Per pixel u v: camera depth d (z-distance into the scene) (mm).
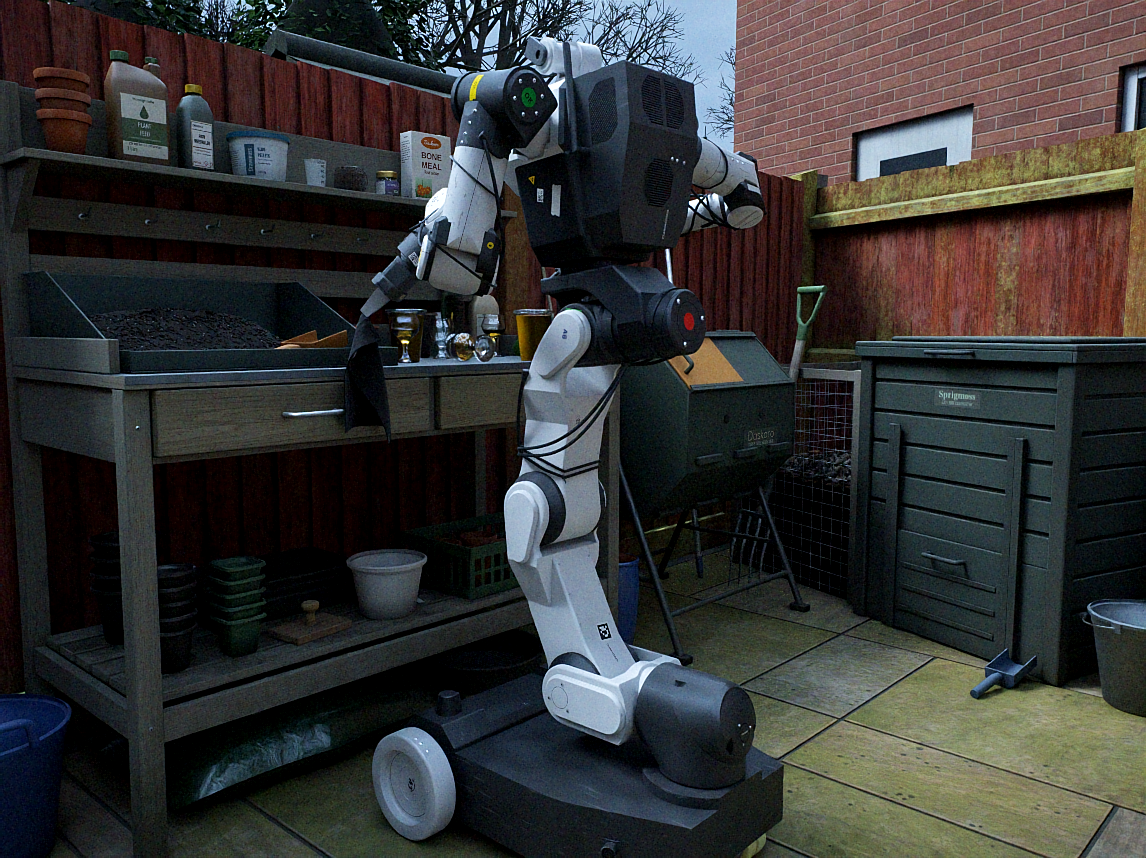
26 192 1851
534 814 1605
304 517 2556
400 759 1777
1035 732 2238
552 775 1654
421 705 2204
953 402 2775
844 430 4064
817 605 3246
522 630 2736
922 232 3946
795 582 3198
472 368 2102
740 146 6904
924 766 2061
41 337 1800
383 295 1825
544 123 1536
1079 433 2458
